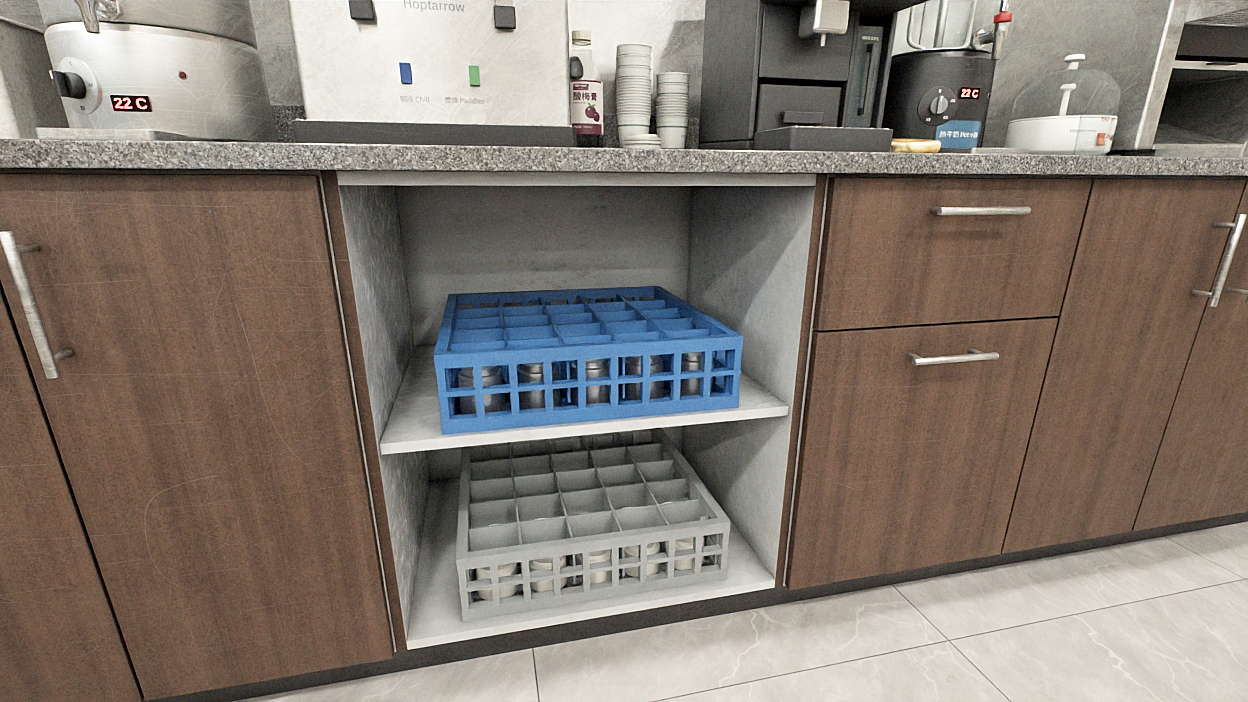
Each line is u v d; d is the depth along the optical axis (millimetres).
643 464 1361
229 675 912
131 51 768
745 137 1095
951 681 1062
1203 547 1452
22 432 739
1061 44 1306
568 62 932
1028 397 1127
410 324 1350
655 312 1250
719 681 1060
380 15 851
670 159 799
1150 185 1037
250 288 749
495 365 962
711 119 1246
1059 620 1210
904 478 1116
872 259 950
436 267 1358
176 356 753
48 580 803
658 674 1075
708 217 1343
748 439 1220
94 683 864
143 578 833
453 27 877
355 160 710
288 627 910
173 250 716
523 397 972
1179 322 1159
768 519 1156
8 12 1058
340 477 854
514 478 1294
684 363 1023
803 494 1070
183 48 795
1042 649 1135
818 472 1062
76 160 646
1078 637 1165
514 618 1044
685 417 997
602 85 1212
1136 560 1402
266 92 928
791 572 1124
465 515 1123
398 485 1029
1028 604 1255
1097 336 1119
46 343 680
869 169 873
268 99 937
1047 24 1333
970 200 959
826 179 910
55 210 675
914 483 1127
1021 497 1210
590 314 1217
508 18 874
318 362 797
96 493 782
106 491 784
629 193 1409
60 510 778
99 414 753
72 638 835
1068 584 1318
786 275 1016
